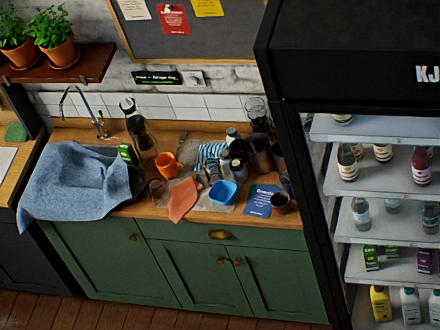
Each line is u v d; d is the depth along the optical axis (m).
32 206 3.568
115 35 3.311
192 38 3.195
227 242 3.459
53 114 3.787
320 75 2.277
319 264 3.004
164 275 3.813
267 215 3.261
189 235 3.487
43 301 4.377
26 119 3.747
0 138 3.884
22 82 3.339
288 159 2.578
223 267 3.626
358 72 2.233
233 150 3.469
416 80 2.202
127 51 3.330
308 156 2.540
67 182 3.633
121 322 4.191
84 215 3.495
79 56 3.292
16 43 3.225
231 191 3.365
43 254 3.944
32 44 3.307
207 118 3.551
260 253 3.465
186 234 3.487
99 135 3.714
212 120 3.554
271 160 3.359
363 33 2.196
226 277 3.688
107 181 3.480
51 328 4.259
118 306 4.255
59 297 4.371
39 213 3.588
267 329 3.984
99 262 3.883
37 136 3.833
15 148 3.812
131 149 3.509
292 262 3.477
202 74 3.352
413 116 2.294
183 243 3.549
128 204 3.455
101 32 3.315
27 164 3.754
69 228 3.704
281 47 2.233
